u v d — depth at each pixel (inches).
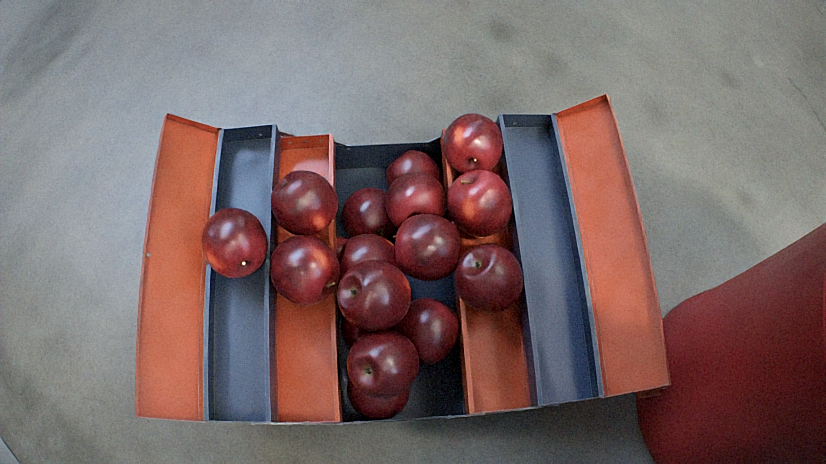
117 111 31.09
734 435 17.40
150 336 19.86
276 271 21.43
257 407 21.38
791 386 13.87
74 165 29.61
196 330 21.46
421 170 26.58
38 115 30.95
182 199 22.77
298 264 21.11
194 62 32.56
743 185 31.29
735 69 35.09
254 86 31.93
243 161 25.45
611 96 32.95
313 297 21.69
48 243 27.68
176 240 22.01
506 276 21.37
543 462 25.03
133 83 31.91
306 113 31.32
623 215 22.81
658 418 23.83
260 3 34.58
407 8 34.71
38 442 23.43
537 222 24.92
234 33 33.51
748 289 18.84
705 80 34.29
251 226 21.08
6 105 31.29
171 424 24.71
